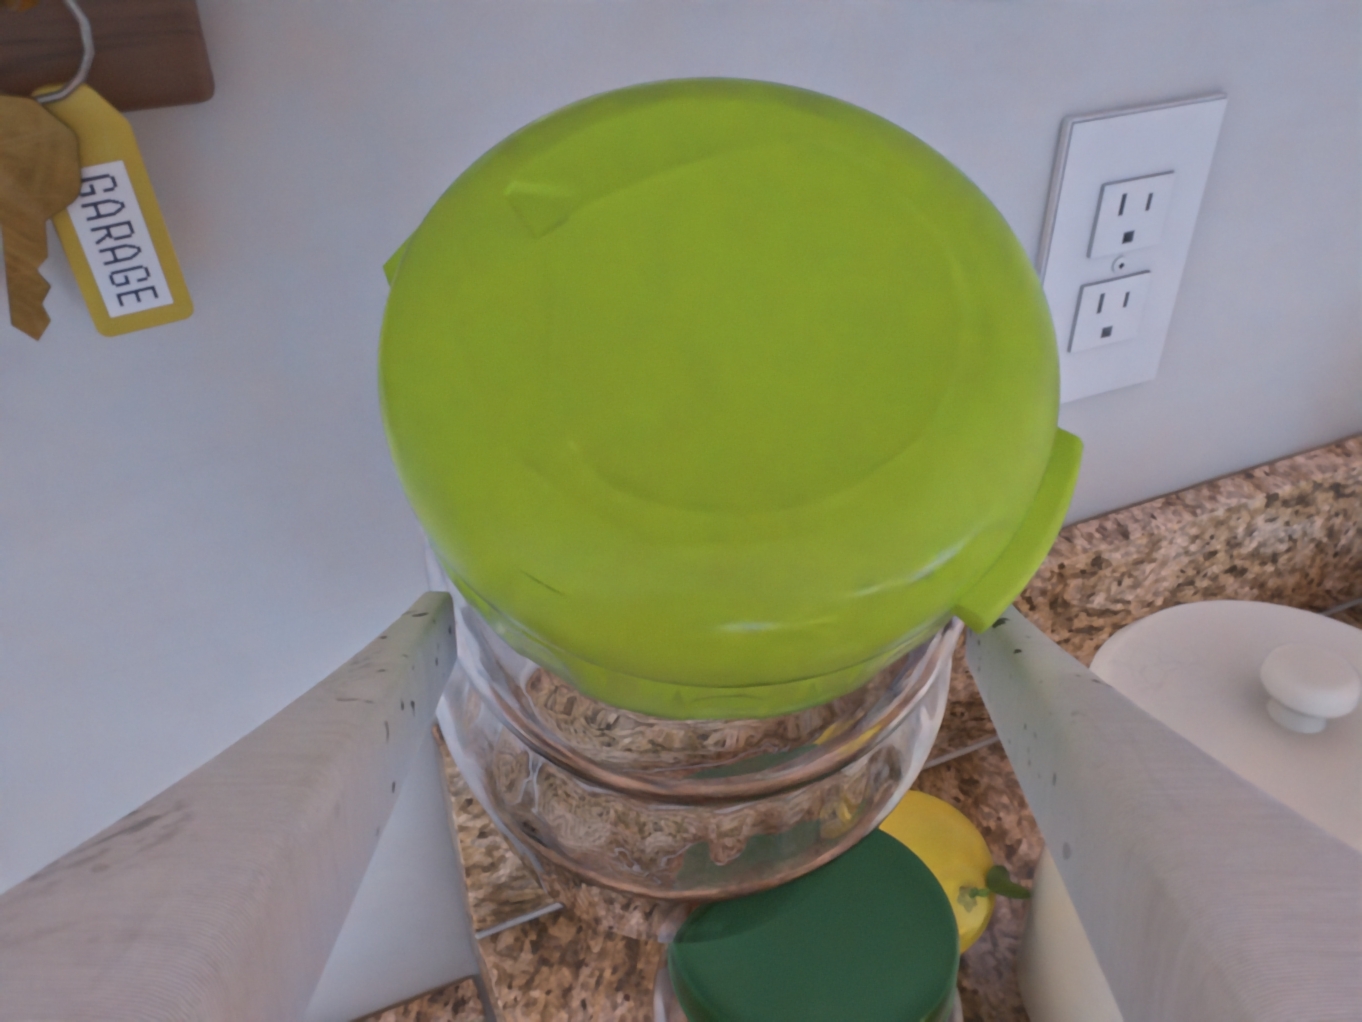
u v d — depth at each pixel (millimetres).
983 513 117
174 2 256
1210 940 77
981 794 519
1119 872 91
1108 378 472
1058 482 128
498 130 318
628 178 131
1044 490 127
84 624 343
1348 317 526
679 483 115
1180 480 538
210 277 306
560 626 115
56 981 73
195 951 77
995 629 132
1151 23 392
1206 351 496
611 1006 437
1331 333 527
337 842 100
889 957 306
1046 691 115
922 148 136
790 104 136
